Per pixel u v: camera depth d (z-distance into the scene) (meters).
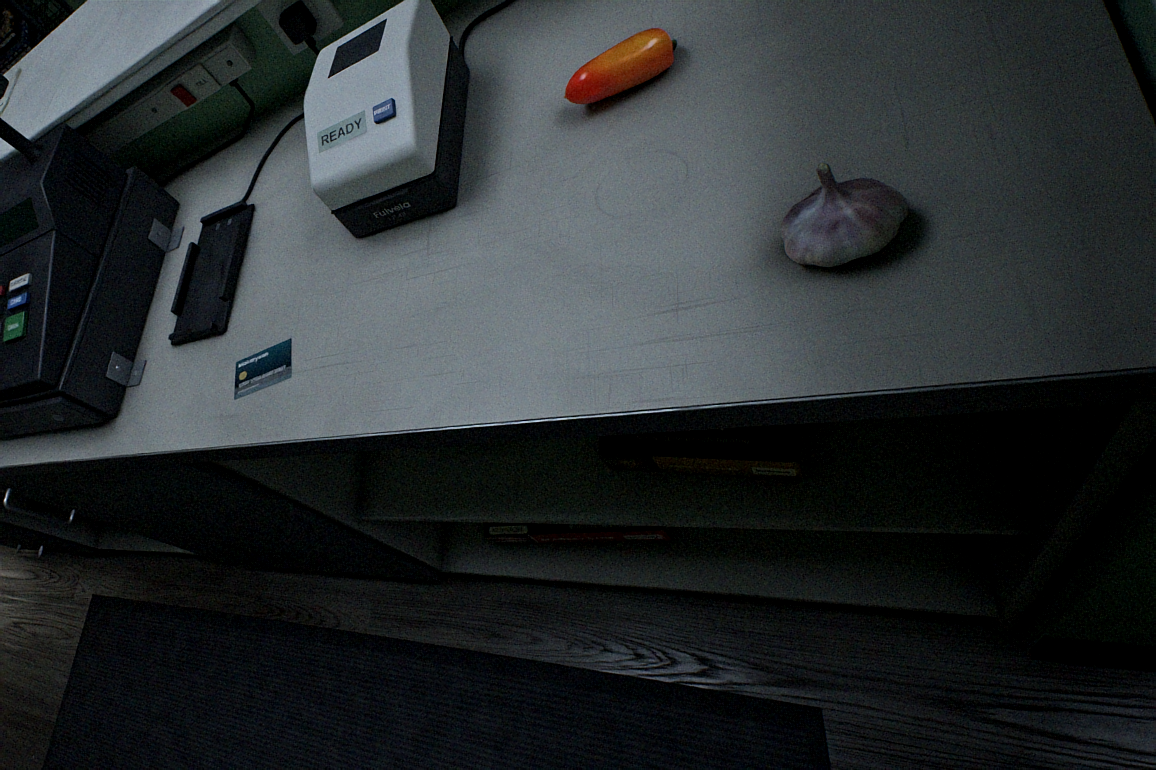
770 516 0.753
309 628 1.607
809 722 0.996
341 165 0.645
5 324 0.898
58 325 0.859
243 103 1.003
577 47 0.644
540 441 0.957
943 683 0.934
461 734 1.288
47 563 2.476
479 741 1.263
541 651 1.262
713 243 0.482
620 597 1.216
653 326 0.483
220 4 0.741
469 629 1.364
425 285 0.641
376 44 0.633
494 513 0.956
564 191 0.583
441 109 0.653
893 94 0.449
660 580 1.087
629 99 0.581
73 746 1.969
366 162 0.628
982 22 0.435
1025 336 0.359
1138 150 0.363
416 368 0.606
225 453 0.751
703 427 0.466
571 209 0.571
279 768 1.507
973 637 0.935
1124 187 0.360
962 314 0.379
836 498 0.724
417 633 1.432
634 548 1.129
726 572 1.037
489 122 0.679
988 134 0.407
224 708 1.673
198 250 0.938
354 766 1.398
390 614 1.490
